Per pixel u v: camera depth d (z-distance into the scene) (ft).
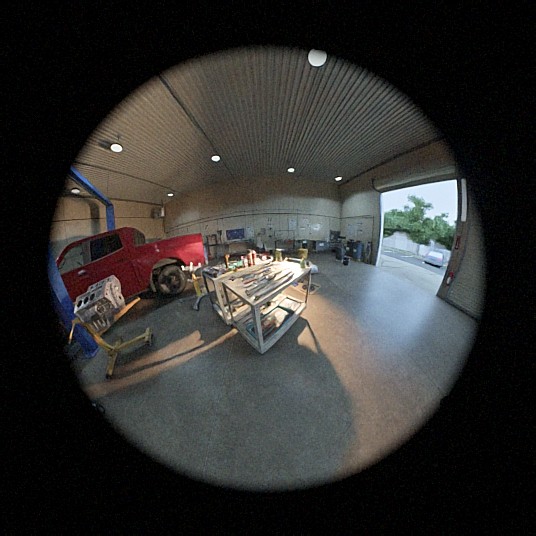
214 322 4.811
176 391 1.275
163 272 5.873
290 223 20.133
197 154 7.261
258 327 2.339
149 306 5.049
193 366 2.368
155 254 5.125
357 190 12.118
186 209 18.229
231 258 19.785
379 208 8.920
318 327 4.243
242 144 7.602
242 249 21.867
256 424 0.943
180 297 6.840
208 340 3.685
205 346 3.357
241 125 4.664
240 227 20.326
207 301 6.618
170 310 5.184
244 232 20.690
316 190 17.524
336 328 3.934
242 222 19.993
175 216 18.503
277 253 14.800
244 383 2.142
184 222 19.245
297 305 4.860
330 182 16.443
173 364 2.140
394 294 4.791
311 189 17.511
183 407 0.908
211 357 2.923
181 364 2.274
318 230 20.519
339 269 11.326
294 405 1.412
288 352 3.266
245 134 5.964
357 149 5.396
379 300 4.822
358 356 2.301
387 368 1.283
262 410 1.335
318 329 4.130
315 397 1.514
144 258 4.441
